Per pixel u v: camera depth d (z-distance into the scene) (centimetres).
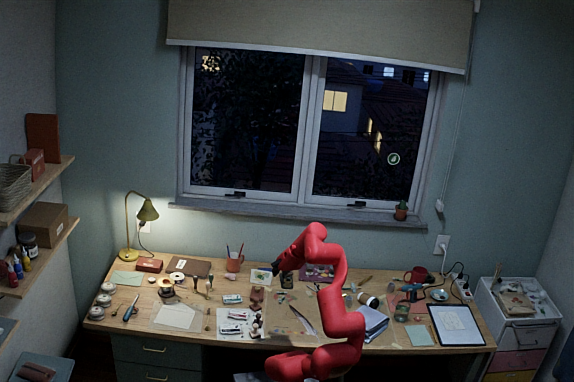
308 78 235.5
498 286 246.9
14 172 176.8
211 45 213.8
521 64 220.8
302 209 256.6
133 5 213.6
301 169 251.6
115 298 218.4
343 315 151.8
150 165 243.7
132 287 228.3
